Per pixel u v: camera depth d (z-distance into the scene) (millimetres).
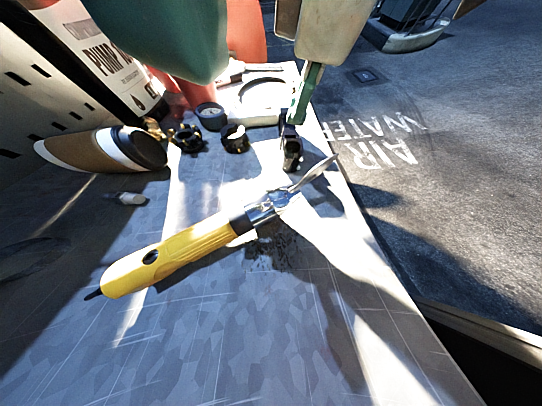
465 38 2629
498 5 3036
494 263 925
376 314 129
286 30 112
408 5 2620
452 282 865
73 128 260
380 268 147
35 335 134
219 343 121
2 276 157
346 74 2506
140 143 190
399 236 991
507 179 1227
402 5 2709
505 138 1455
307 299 133
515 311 825
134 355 122
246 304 132
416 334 125
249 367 114
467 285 863
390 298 135
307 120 306
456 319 376
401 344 122
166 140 271
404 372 116
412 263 905
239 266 149
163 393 112
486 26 2719
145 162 192
